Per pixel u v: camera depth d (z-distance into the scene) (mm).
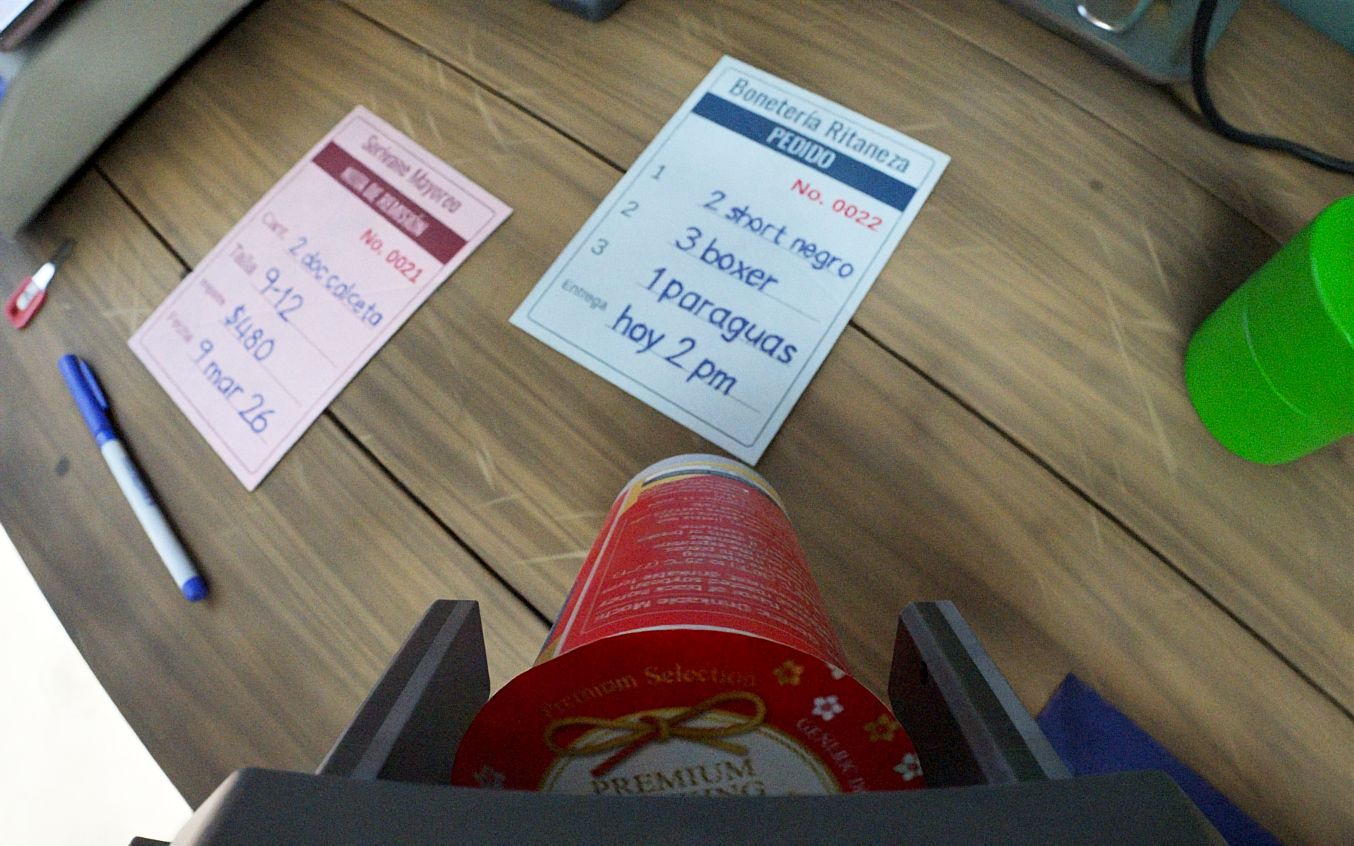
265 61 357
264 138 340
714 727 105
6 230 320
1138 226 282
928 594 252
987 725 94
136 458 298
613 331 289
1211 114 274
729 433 273
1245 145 288
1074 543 251
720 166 306
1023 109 302
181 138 348
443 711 112
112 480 297
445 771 111
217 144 343
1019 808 65
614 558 147
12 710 1183
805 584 146
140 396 307
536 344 292
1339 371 186
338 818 65
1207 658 234
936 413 269
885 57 316
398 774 92
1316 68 297
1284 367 205
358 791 68
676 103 318
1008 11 318
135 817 1109
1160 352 266
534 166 316
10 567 1265
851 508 263
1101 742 230
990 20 318
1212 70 300
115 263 330
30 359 321
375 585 272
